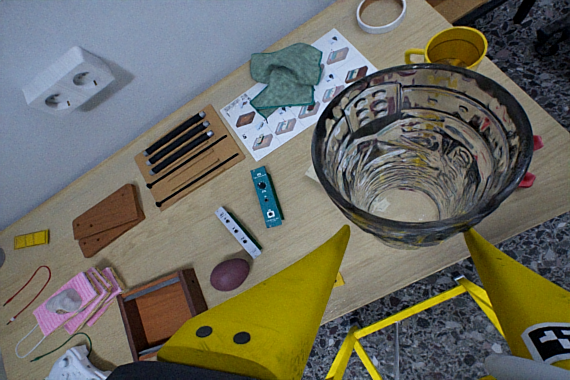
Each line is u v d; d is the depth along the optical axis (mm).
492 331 1187
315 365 1365
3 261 844
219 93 715
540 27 1251
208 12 569
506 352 1163
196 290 633
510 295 98
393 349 1281
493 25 1365
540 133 505
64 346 736
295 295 106
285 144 643
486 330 1193
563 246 1162
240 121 685
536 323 83
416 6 604
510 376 71
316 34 662
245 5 591
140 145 763
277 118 658
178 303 654
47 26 471
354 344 1089
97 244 740
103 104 652
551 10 1304
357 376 1306
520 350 85
